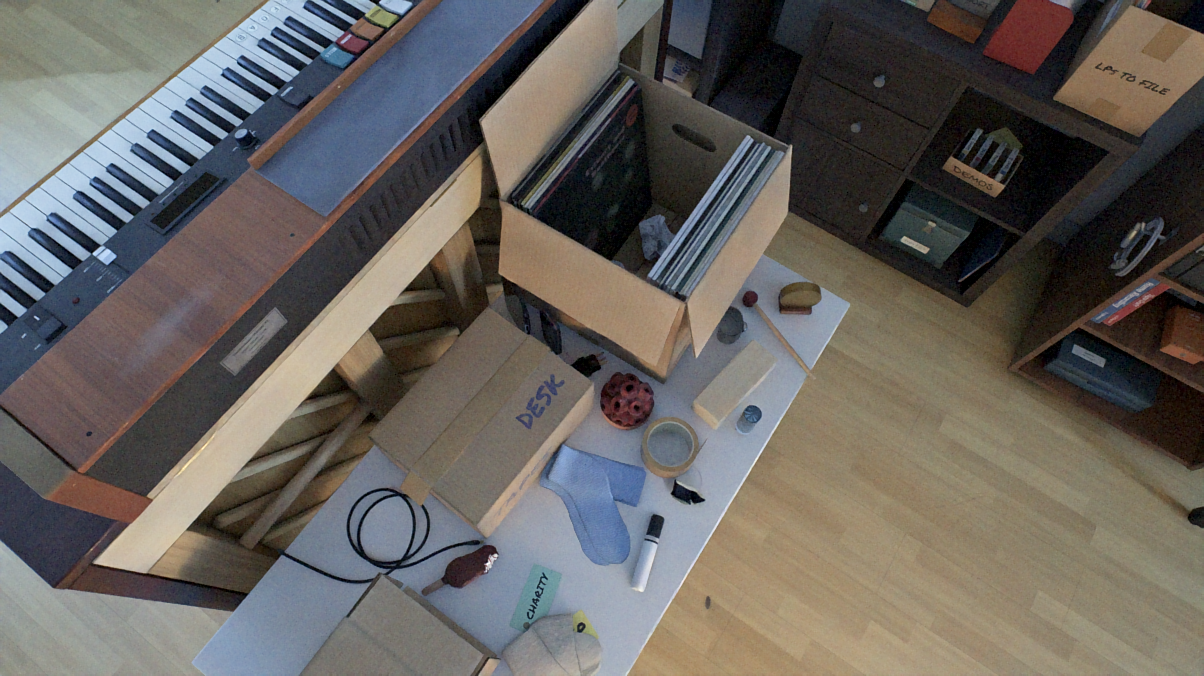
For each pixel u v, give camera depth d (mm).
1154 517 1975
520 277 1202
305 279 888
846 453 2038
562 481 1237
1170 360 1785
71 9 2710
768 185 1124
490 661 1019
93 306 825
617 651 1141
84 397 768
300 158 901
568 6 1074
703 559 1913
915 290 2259
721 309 1174
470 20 1003
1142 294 1679
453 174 1055
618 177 1291
